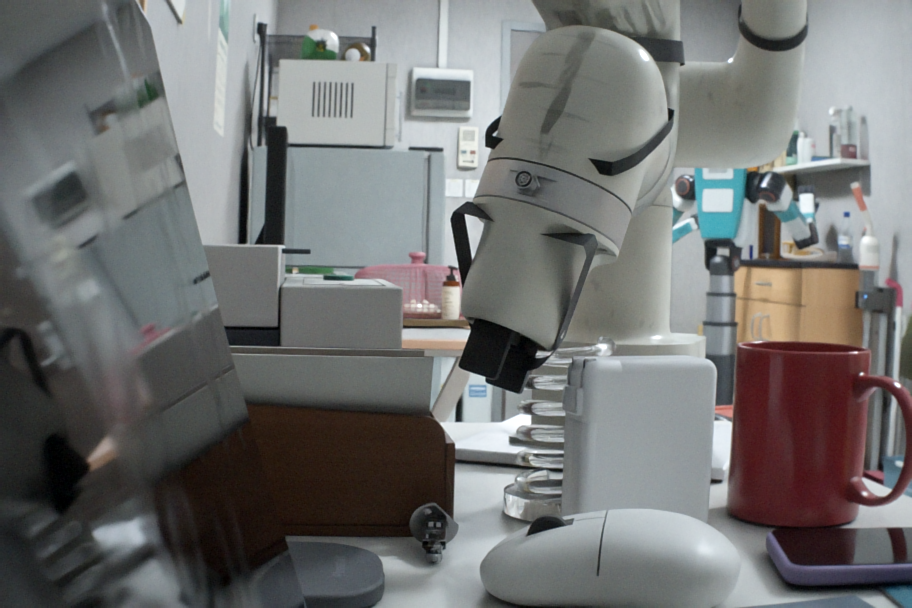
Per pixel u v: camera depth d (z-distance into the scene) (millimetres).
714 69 790
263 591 243
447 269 2631
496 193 534
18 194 105
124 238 177
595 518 467
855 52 4535
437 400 2402
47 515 85
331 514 565
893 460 3661
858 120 4534
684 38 5719
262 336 740
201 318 286
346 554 495
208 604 157
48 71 138
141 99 265
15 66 116
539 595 447
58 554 85
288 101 3193
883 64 4283
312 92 3201
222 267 734
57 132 136
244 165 3371
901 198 4169
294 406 563
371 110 3226
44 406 95
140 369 159
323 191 3190
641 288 799
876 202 4385
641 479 540
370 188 3207
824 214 4893
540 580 446
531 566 449
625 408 535
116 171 187
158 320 196
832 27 4751
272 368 555
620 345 777
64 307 116
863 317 4251
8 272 94
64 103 146
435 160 3227
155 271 210
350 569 471
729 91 775
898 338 3936
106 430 121
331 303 745
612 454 534
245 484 280
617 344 777
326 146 3282
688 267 5779
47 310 107
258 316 739
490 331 533
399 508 569
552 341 543
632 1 570
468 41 5572
